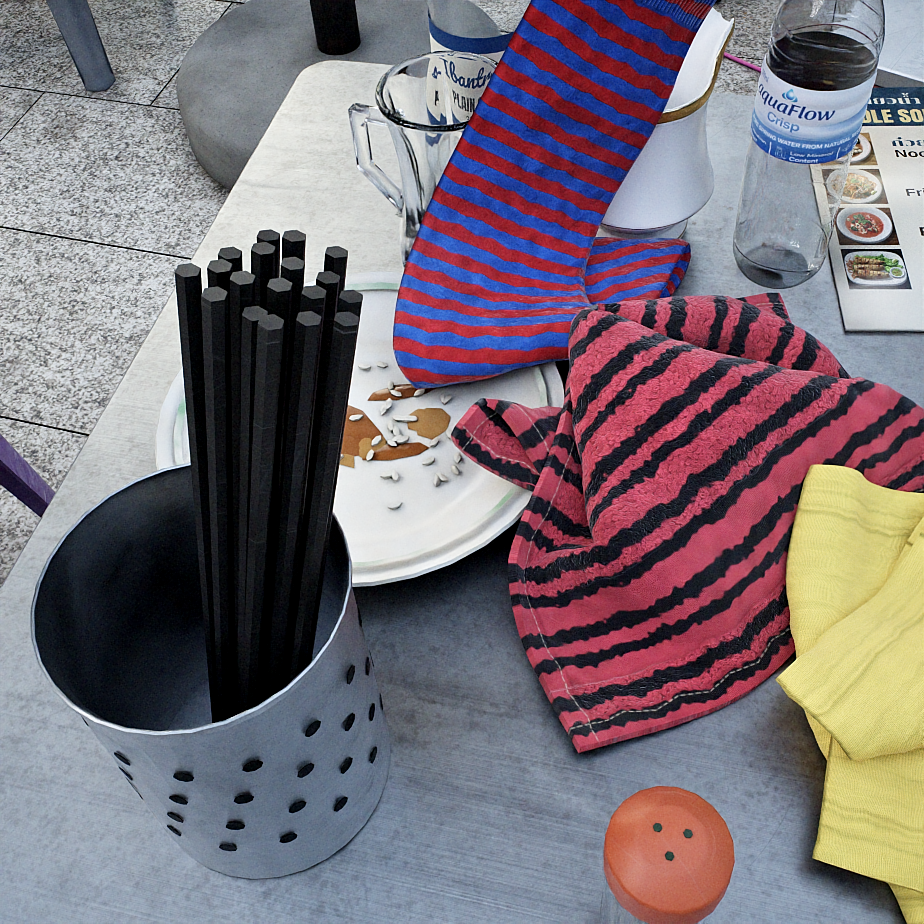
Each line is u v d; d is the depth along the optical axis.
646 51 0.497
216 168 1.474
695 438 0.447
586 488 0.457
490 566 0.480
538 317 0.515
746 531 0.443
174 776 0.327
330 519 0.321
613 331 0.468
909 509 0.474
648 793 0.330
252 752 0.323
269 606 0.345
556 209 0.537
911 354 0.544
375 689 0.391
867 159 0.636
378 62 1.476
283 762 0.336
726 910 0.386
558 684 0.431
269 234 0.288
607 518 0.439
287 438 0.287
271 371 0.262
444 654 0.454
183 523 0.377
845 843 0.381
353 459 0.510
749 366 0.461
